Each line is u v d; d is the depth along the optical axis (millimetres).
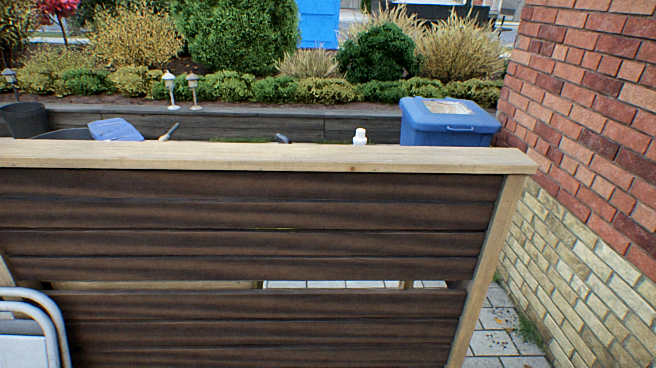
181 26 5386
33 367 887
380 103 4825
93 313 958
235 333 1017
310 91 4716
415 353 1091
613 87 1487
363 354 1083
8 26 5033
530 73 2036
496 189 824
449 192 823
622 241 1438
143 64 5197
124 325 984
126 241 852
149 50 5337
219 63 5410
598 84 1563
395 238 880
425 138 2198
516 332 1964
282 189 802
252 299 957
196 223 836
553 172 1841
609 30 1509
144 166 740
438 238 885
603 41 1539
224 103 4579
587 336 1611
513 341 1927
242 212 826
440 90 4959
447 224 866
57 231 832
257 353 1061
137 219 824
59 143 782
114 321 984
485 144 2214
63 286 1010
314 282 2264
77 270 887
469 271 941
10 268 871
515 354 1864
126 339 1011
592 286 1585
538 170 1958
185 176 777
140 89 4553
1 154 725
